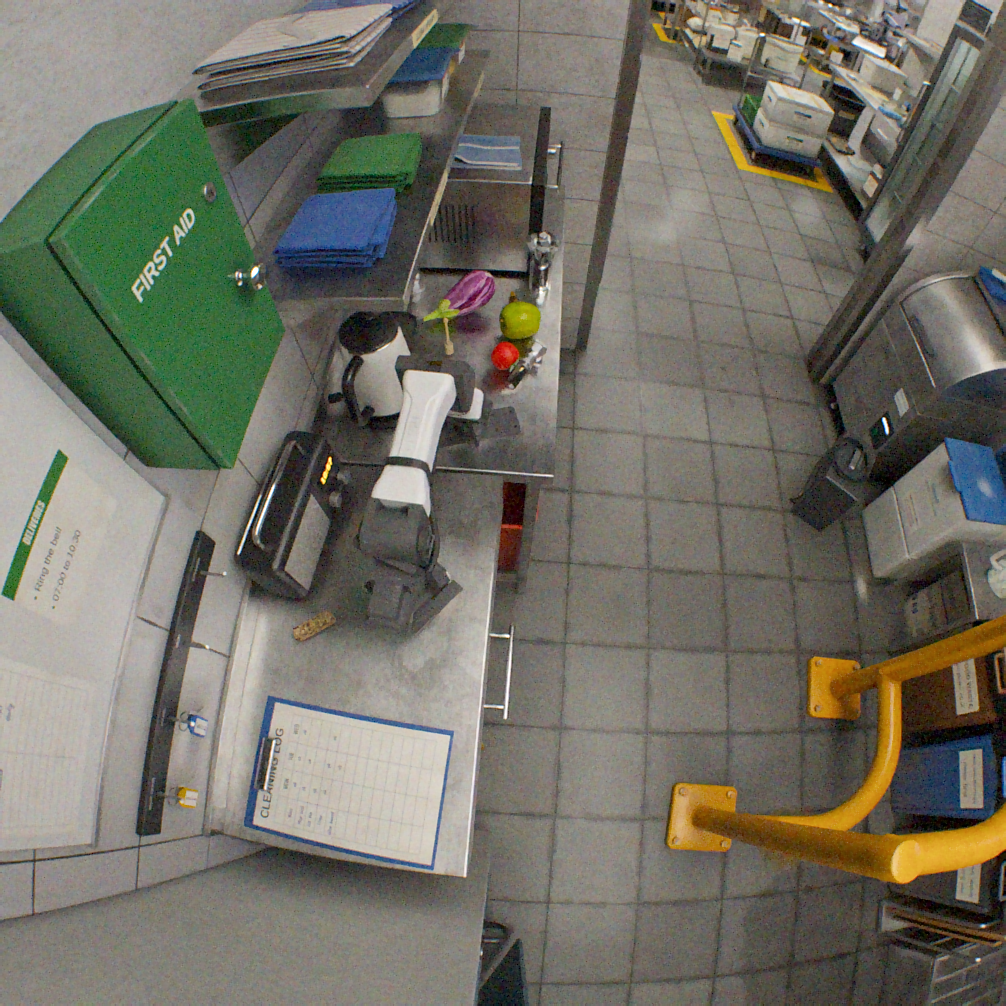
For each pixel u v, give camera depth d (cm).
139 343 36.8
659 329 247.0
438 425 67.5
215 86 42.4
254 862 78.6
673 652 184.7
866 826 157.0
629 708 176.6
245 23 50.7
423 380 66.3
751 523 206.0
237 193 64.9
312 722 80.6
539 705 176.7
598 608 190.9
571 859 155.8
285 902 61.7
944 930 110.7
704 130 348.8
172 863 59.1
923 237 150.1
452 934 60.1
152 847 55.1
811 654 184.4
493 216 116.8
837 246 290.7
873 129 250.5
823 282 272.3
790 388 235.7
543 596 192.3
